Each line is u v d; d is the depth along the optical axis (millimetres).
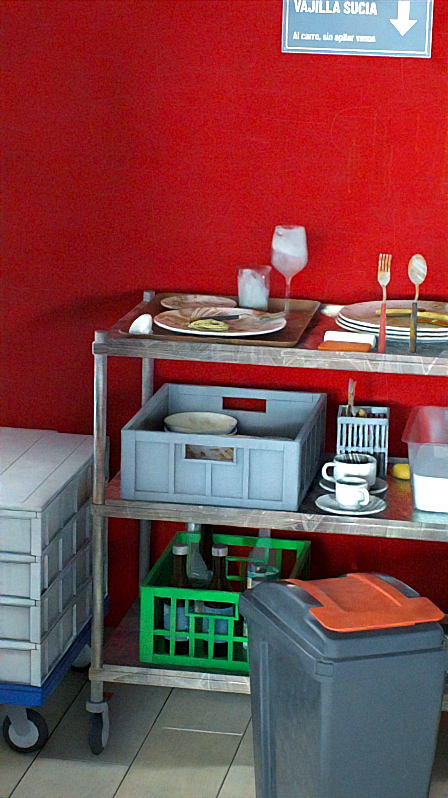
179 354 4033
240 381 4626
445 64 4393
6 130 4591
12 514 4109
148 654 4233
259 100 4479
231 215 4546
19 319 4684
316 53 4435
